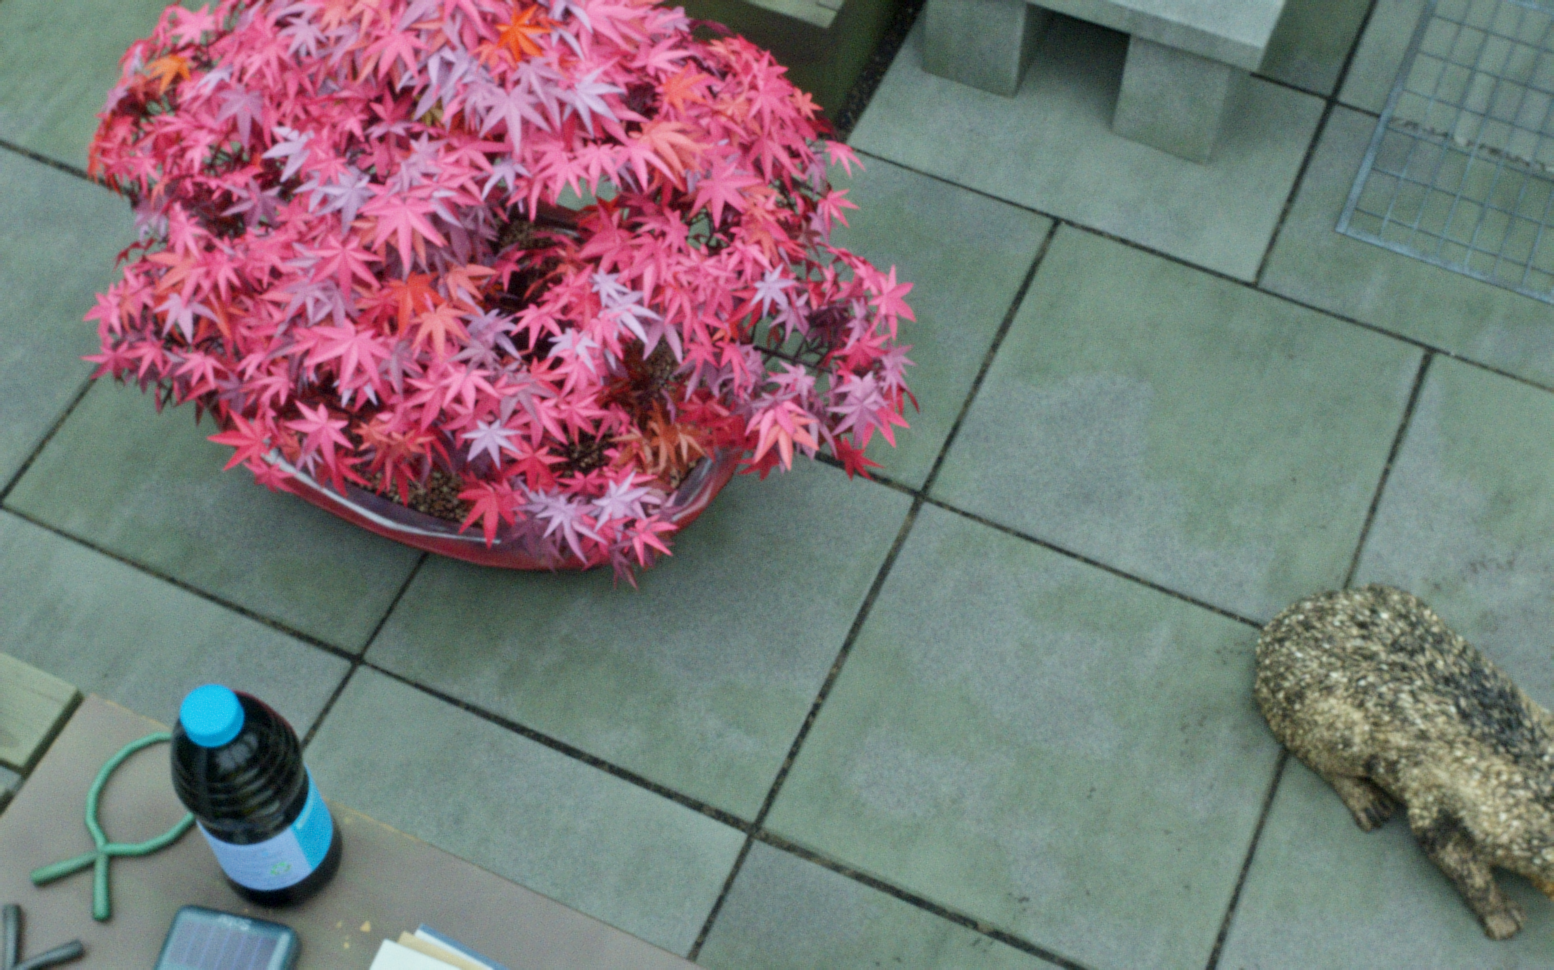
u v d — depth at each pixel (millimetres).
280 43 1680
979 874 1857
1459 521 2063
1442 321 2198
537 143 1619
